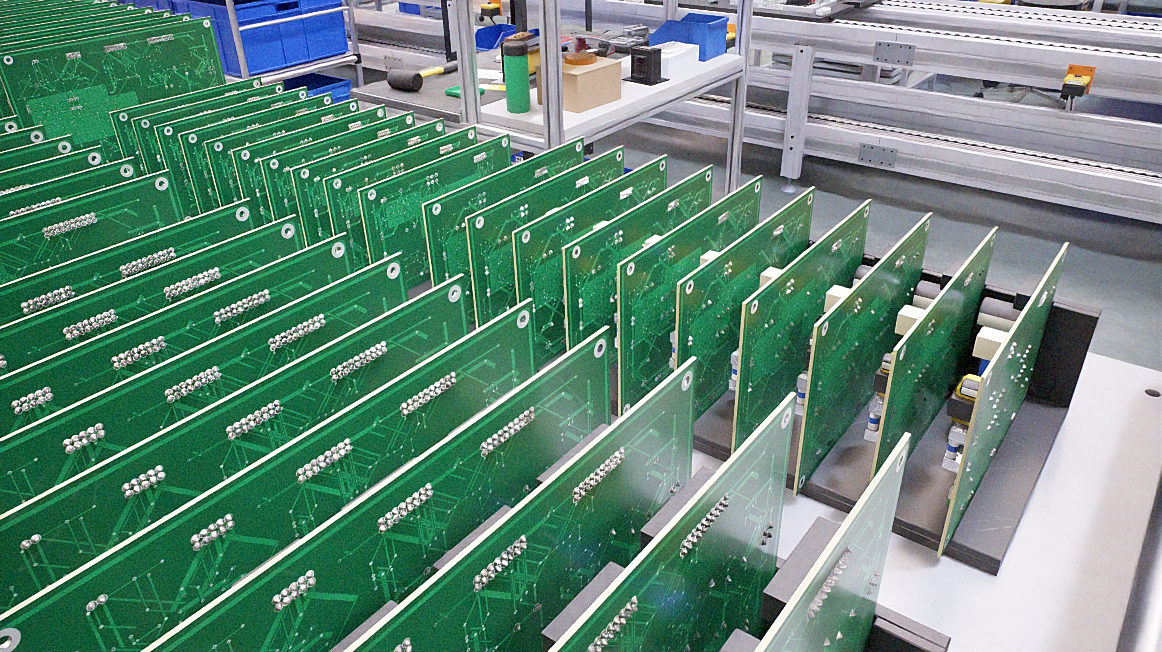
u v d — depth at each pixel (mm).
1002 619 371
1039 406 488
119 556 214
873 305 446
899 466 248
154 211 456
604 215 544
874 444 461
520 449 281
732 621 281
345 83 3915
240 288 344
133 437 286
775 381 465
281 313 320
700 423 479
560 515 242
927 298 487
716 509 238
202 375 300
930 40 3287
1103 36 3437
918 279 510
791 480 443
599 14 4138
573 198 573
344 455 265
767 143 3886
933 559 402
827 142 3710
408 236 611
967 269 436
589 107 2425
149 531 219
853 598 249
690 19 3022
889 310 476
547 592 249
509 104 2402
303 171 609
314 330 335
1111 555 402
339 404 308
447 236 538
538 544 237
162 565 225
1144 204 3082
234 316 346
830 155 3727
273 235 392
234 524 240
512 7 3966
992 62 3188
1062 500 435
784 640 196
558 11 2114
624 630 211
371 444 276
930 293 487
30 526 230
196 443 265
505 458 275
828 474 440
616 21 4096
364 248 628
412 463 240
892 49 3382
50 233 417
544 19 2120
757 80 3787
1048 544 409
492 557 220
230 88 814
